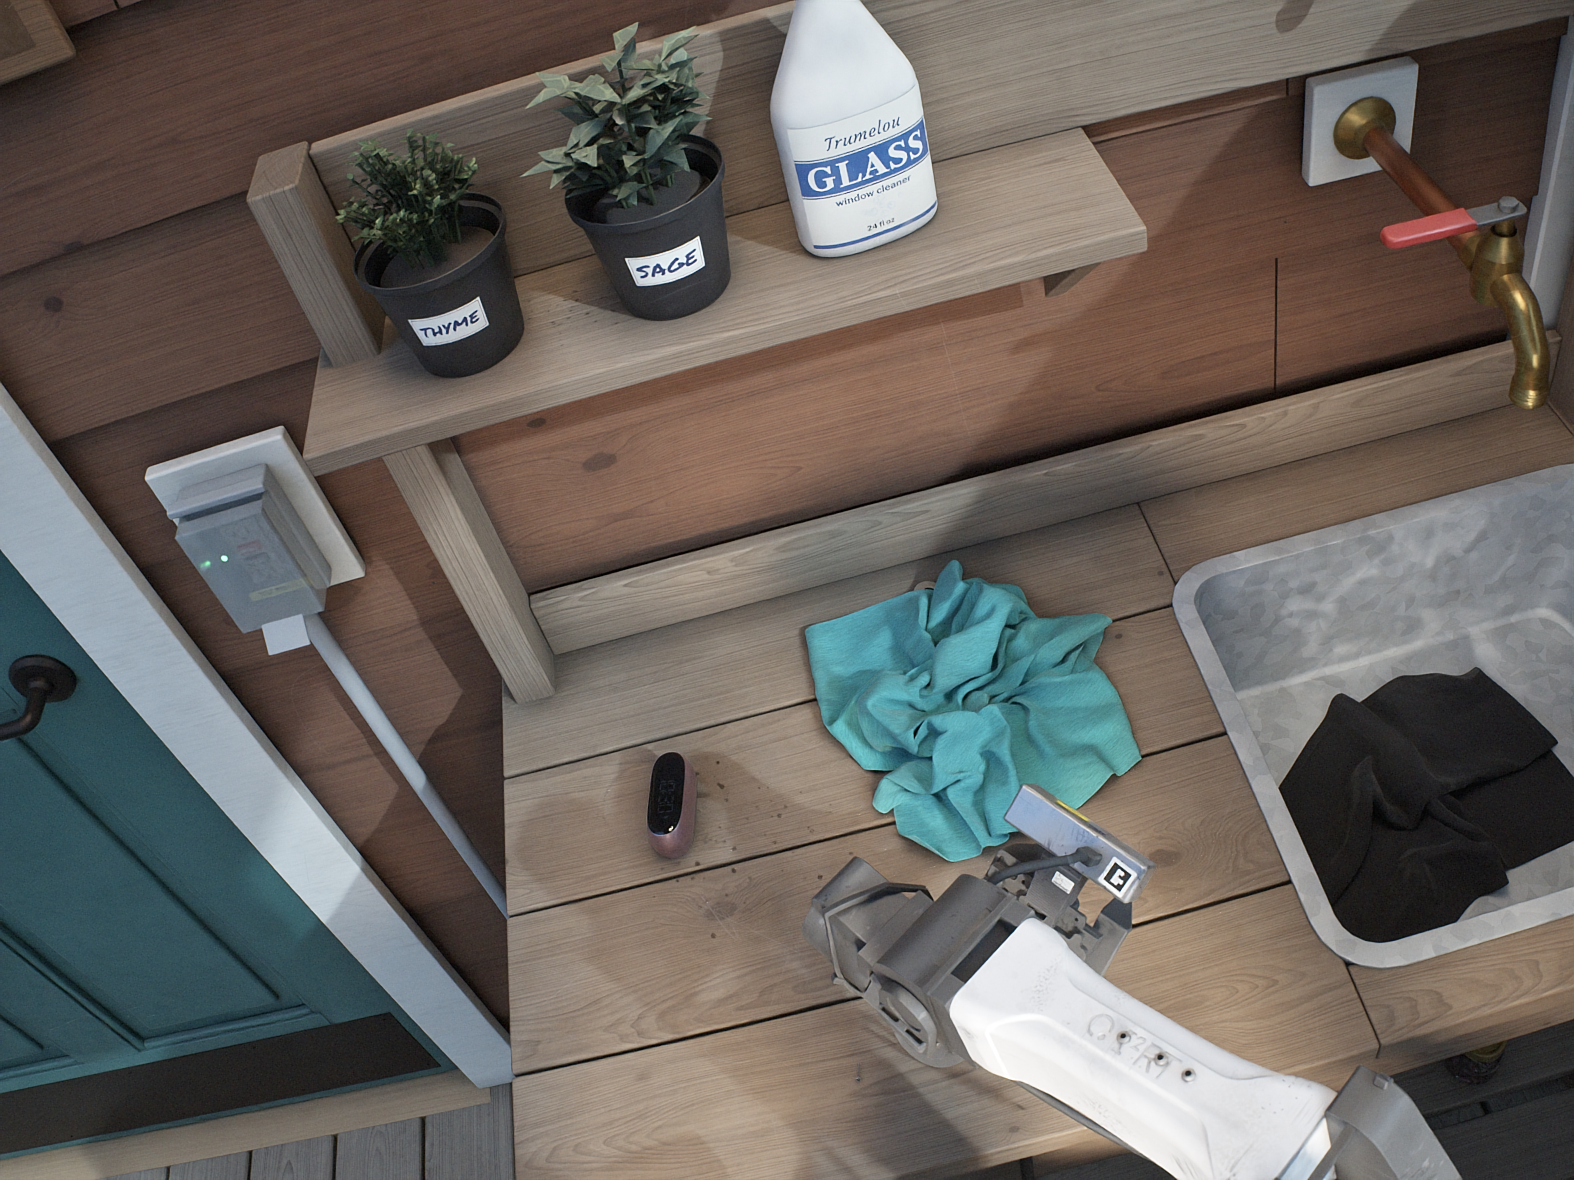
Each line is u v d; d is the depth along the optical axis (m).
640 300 0.904
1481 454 1.209
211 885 1.552
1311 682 1.282
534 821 1.164
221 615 1.252
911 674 1.157
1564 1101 1.408
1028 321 1.163
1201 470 1.241
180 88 0.897
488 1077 1.921
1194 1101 0.556
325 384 0.957
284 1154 1.933
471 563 1.124
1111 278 1.132
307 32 0.887
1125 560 1.217
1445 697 1.235
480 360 0.915
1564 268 1.169
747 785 1.143
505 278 0.898
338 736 1.392
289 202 0.870
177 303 1.015
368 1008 1.799
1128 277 1.134
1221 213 1.103
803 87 0.834
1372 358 1.237
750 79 0.910
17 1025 1.745
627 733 1.206
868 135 0.858
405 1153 1.900
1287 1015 0.915
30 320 1.003
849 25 0.814
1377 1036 0.892
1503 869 1.091
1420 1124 0.521
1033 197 0.925
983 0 0.892
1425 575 1.221
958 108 0.948
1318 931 0.947
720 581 1.249
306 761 1.425
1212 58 0.945
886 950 0.735
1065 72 0.939
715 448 1.207
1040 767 1.092
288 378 1.086
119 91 0.891
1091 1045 0.597
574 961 1.065
